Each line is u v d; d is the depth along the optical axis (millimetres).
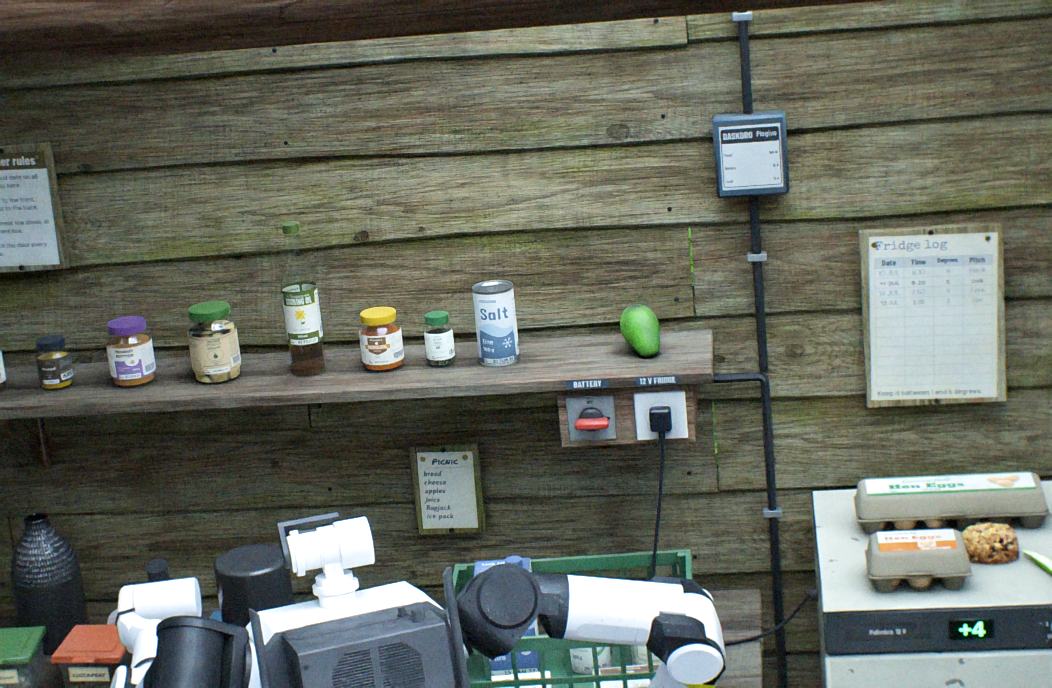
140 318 3789
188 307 3909
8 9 1038
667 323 3805
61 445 4034
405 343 3881
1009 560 3431
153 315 3923
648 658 3417
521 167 3749
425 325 3857
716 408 3843
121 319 3795
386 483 3965
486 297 3652
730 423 3846
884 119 3633
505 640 2946
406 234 3808
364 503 3982
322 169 3799
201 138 3805
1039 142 3617
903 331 3714
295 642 2839
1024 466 3793
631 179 3728
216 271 3885
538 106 3708
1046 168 3627
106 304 3930
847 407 3809
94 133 3829
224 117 3789
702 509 3905
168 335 3928
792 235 3725
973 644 3325
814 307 3752
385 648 2810
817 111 3645
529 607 2950
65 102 3822
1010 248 3679
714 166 3703
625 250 3772
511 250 3800
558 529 3952
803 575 3921
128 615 3356
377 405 3918
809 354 3784
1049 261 3676
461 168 3764
